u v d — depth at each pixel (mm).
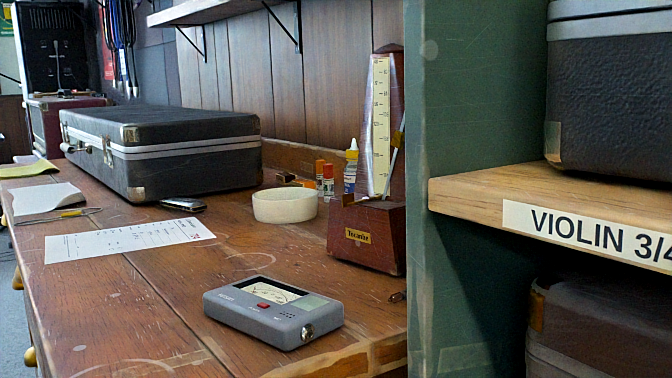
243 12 1403
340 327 507
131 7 2174
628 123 312
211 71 1680
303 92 1234
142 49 2291
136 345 487
